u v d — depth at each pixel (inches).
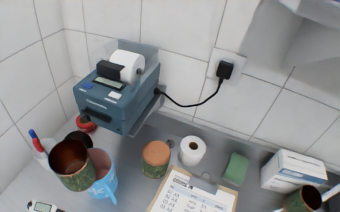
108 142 23.46
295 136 18.58
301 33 11.58
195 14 15.25
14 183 17.09
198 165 22.15
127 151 22.77
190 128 23.44
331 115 15.10
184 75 19.79
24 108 19.88
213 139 23.09
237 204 18.45
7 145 18.45
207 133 22.83
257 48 14.88
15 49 16.25
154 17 16.87
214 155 23.45
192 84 20.10
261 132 20.29
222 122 21.75
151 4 16.12
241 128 21.14
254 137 21.18
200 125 23.05
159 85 21.64
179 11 15.61
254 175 21.39
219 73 16.59
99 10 18.47
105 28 19.72
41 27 18.46
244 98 18.54
